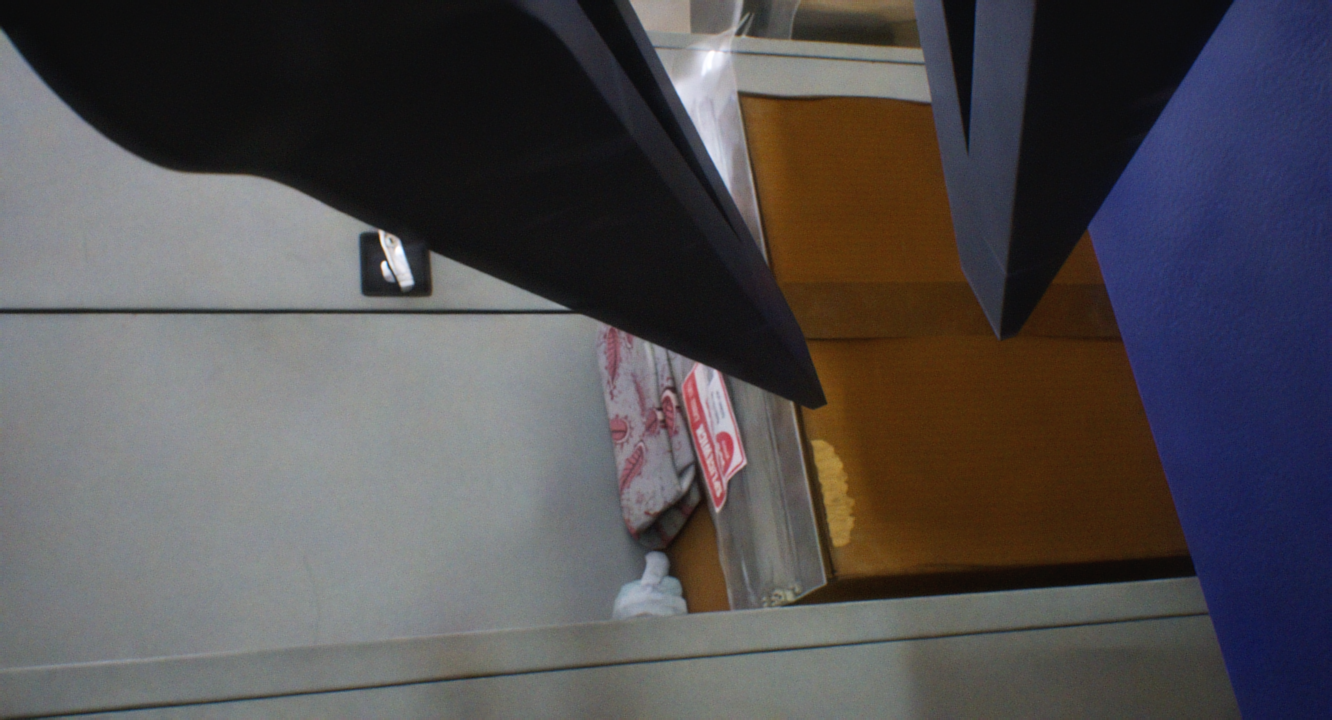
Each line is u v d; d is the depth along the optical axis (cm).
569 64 6.6
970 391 96.0
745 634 68.8
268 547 122.4
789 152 102.2
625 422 126.1
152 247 133.3
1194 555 20.7
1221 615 20.1
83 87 5.3
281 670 61.5
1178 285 20.8
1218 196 19.7
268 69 5.4
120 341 127.8
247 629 118.5
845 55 173.9
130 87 5.3
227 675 60.7
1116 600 76.2
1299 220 18.0
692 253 8.4
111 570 117.6
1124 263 22.2
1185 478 20.8
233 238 136.3
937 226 102.6
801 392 10.7
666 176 7.9
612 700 65.2
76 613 115.1
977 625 72.9
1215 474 20.0
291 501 125.1
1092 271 105.1
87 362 125.9
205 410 126.9
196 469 124.0
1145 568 98.2
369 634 121.3
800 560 90.7
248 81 5.4
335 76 5.6
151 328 129.3
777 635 69.3
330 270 137.7
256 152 6.2
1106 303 103.6
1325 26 17.3
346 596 122.3
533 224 7.7
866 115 106.4
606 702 65.1
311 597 121.4
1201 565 20.5
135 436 123.9
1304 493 18.1
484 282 142.2
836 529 87.3
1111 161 8.7
